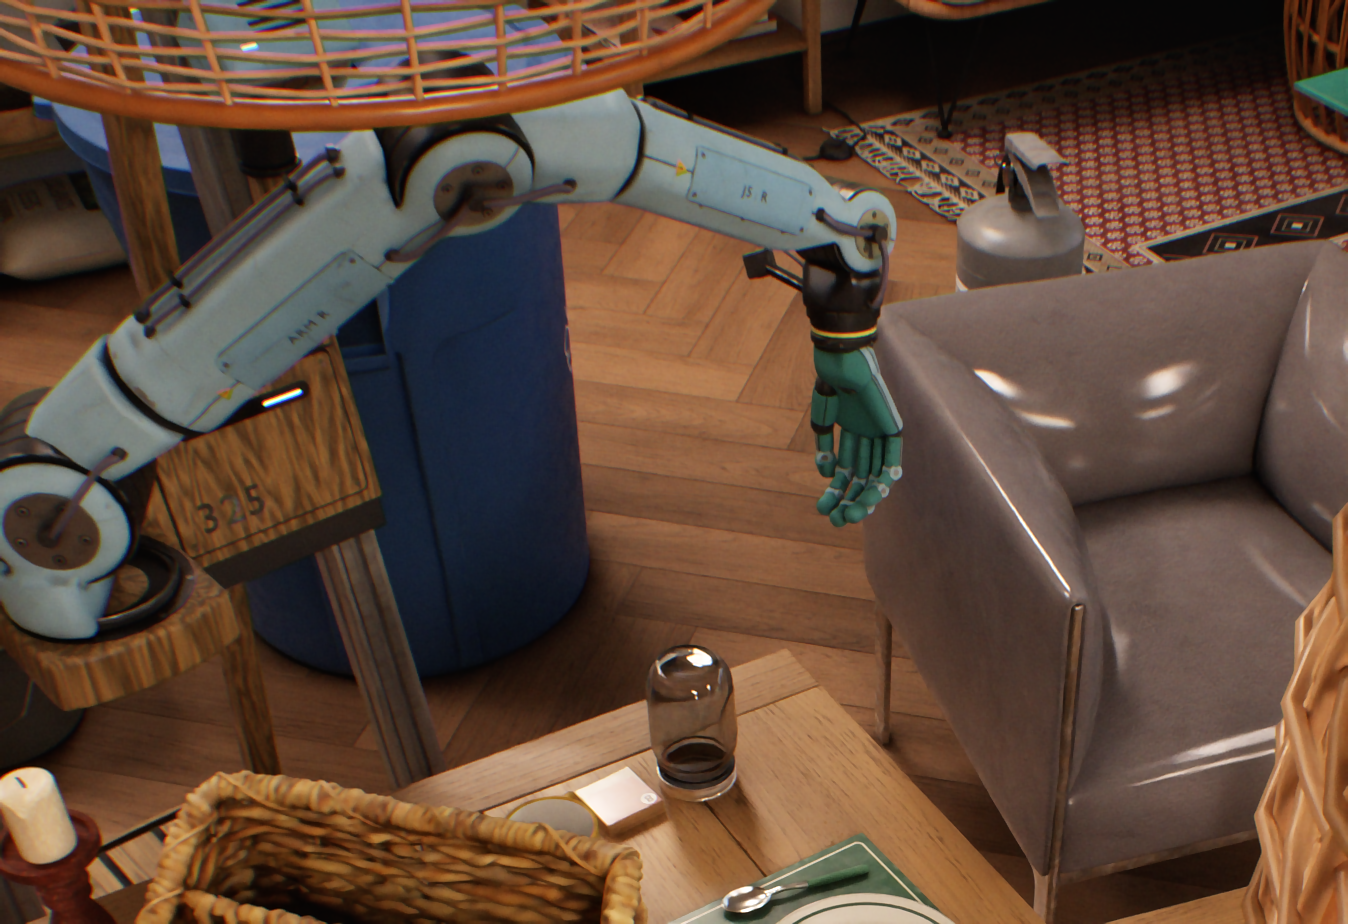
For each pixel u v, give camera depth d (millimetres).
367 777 2908
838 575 3319
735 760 1799
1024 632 2200
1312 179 4487
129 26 740
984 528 2249
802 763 1823
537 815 1646
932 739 3017
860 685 3106
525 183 1414
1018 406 2540
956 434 2305
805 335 3903
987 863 1734
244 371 1450
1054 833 2313
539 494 2996
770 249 1616
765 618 3225
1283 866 252
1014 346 2526
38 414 1482
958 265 2996
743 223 1566
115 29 1729
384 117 765
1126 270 2605
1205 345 2594
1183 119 4702
